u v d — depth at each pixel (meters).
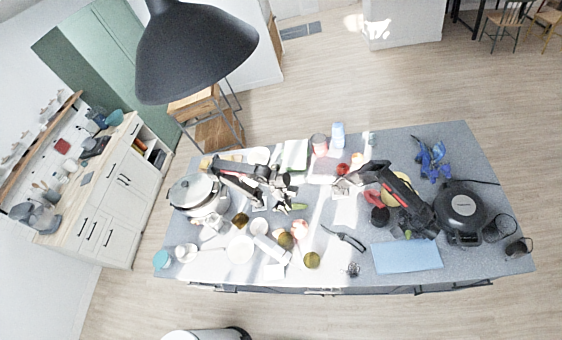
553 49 2.396
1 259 1.500
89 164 2.207
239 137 2.716
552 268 1.255
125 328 1.966
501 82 2.358
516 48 2.610
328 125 2.756
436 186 1.053
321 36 4.201
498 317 1.243
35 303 1.697
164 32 0.445
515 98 2.171
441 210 0.887
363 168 0.831
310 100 3.134
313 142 1.286
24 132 1.756
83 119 2.474
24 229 1.742
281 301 1.771
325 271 0.988
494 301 1.308
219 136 2.842
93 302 2.232
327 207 1.166
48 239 1.718
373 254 0.959
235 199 1.368
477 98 2.335
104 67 2.237
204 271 1.151
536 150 1.779
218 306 1.881
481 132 2.084
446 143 1.168
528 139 1.866
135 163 2.556
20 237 1.693
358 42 3.708
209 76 0.462
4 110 1.639
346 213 1.117
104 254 2.032
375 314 1.528
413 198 0.748
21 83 1.788
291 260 1.061
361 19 4.212
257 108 3.381
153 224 2.646
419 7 2.811
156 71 0.463
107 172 2.181
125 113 2.649
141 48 0.471
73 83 2.263
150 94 0.488
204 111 2.255
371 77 3.061
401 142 1.260
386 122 2.523
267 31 2.996
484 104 2.260
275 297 1.802
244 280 1.067
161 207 2.771
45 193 1.955
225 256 1.169
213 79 0.465
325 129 2.731
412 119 2.440
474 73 2.566
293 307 1.719
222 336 1.432
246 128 3.177
